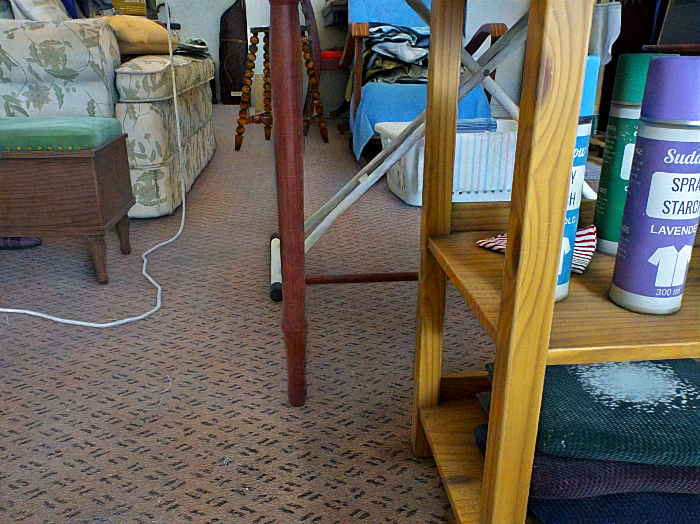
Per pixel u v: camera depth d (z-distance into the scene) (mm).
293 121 760
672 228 466
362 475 771
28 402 925
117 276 1427
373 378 995
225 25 5237
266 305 1271
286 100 749
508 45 1310
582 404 575
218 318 1210
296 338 870
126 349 1087
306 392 915
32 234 1299
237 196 2179
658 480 549
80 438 841
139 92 1718
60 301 1288
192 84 2272
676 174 452
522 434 458
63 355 1065
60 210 1291
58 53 1640
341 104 4477
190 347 1094
